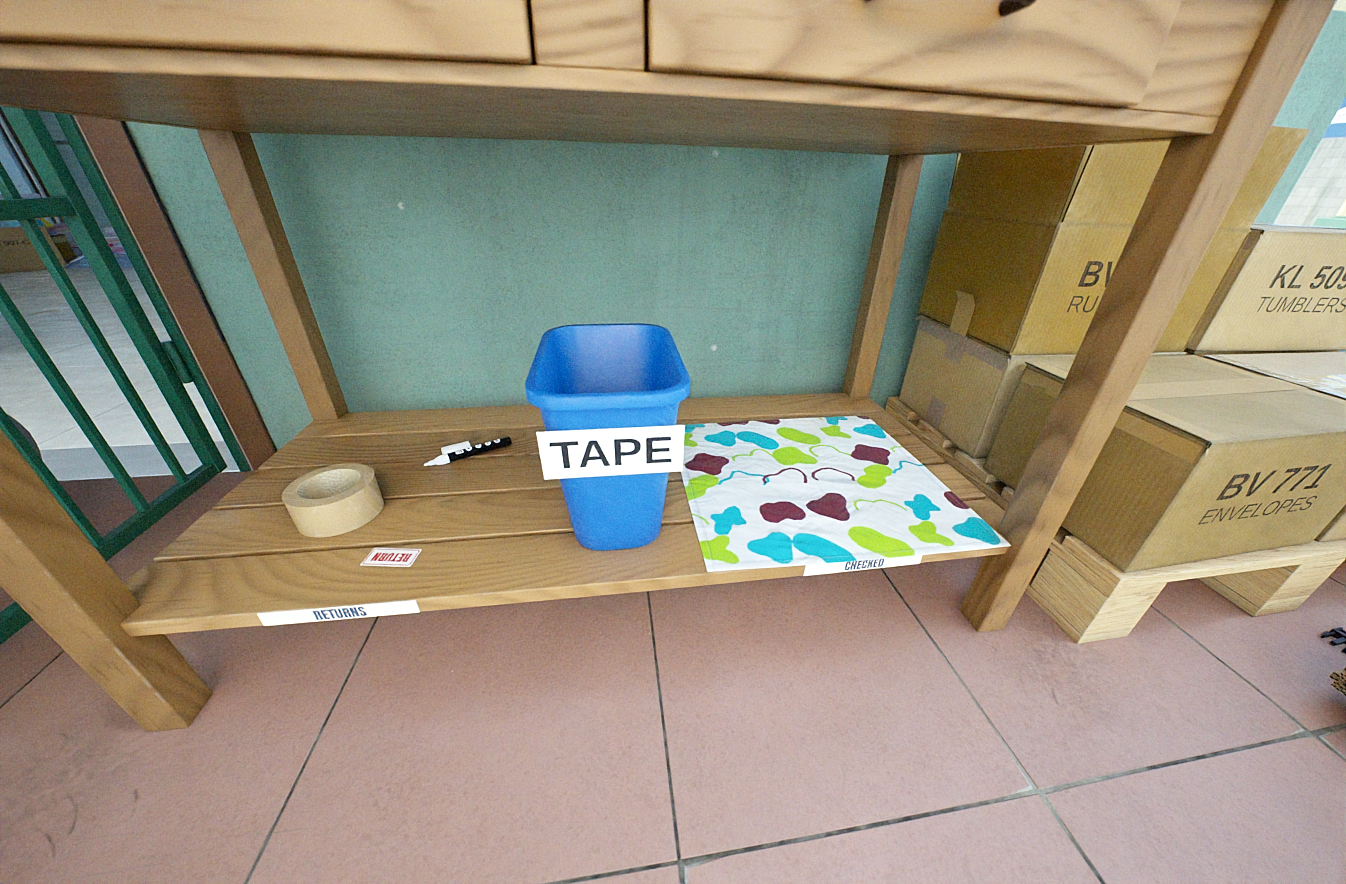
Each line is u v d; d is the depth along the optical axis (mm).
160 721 520
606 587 542
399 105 387
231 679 588
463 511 645
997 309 782
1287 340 831
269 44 262
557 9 283
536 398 451
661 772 512
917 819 477
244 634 646
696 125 487
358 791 485
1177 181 408
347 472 643
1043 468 562
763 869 439
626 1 286
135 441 1094
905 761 527
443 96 340
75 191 708
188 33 254
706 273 946
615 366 688
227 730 533
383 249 836
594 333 664
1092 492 647
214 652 620
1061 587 689
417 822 464
